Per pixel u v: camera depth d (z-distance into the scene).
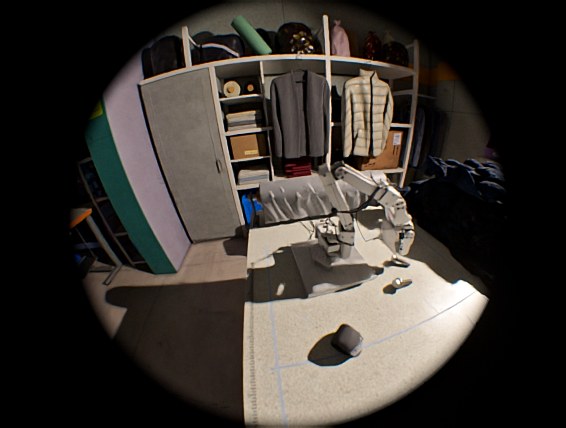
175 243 1.460
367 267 0.384
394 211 0.302
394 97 1.686
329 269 0.384
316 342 0.258
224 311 1.075
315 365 0.224
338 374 0.207
